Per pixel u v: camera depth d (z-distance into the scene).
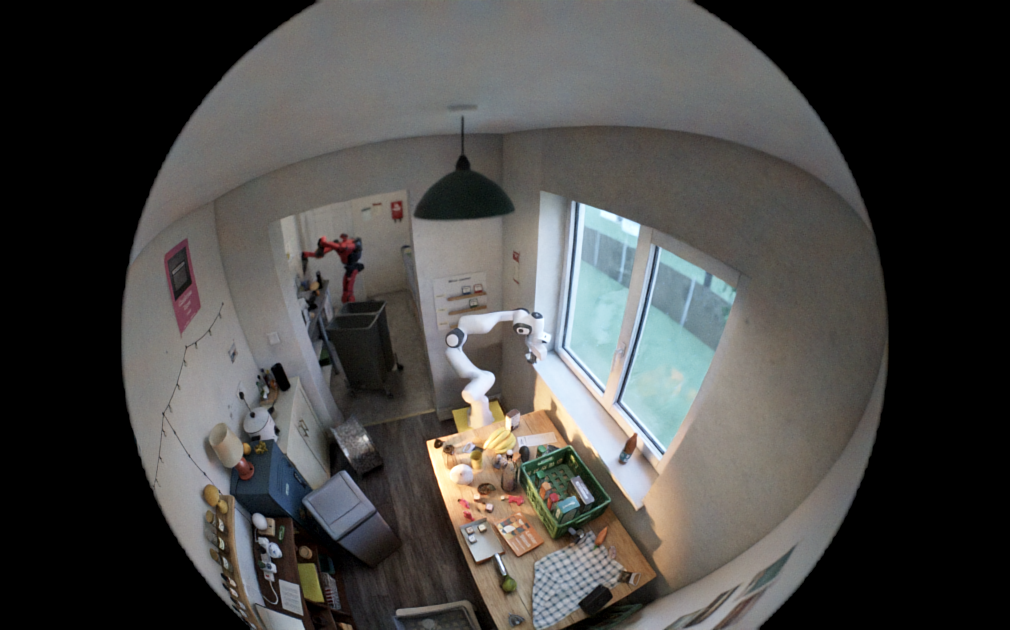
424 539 1.860
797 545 0.190
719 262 0.808
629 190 0.940
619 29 0.140
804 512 0.303
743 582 0.306
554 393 1.802
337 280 4.592
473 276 2.235
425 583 1.552
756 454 0.611
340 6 0.052
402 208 4.557
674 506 0.971
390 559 1.677
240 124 0.214
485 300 2.379
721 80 0.164
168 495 0.285
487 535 1.287
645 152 0.806
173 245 0.671
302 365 2.042
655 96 0.363
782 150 0.290
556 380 1.898
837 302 0.320
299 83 0.197
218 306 1.315
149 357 0.461
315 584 1.032
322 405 2.291
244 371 1.617
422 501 2.139
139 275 0.303
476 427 2.029
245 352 1.684
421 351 3.790
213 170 0.380
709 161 0.593
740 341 0.663
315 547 1.280
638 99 0.421
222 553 0.510
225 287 1.425
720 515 0.729
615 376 1.507
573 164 1.190
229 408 1.283
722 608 0.258
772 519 0.491
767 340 0.571
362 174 1.567
